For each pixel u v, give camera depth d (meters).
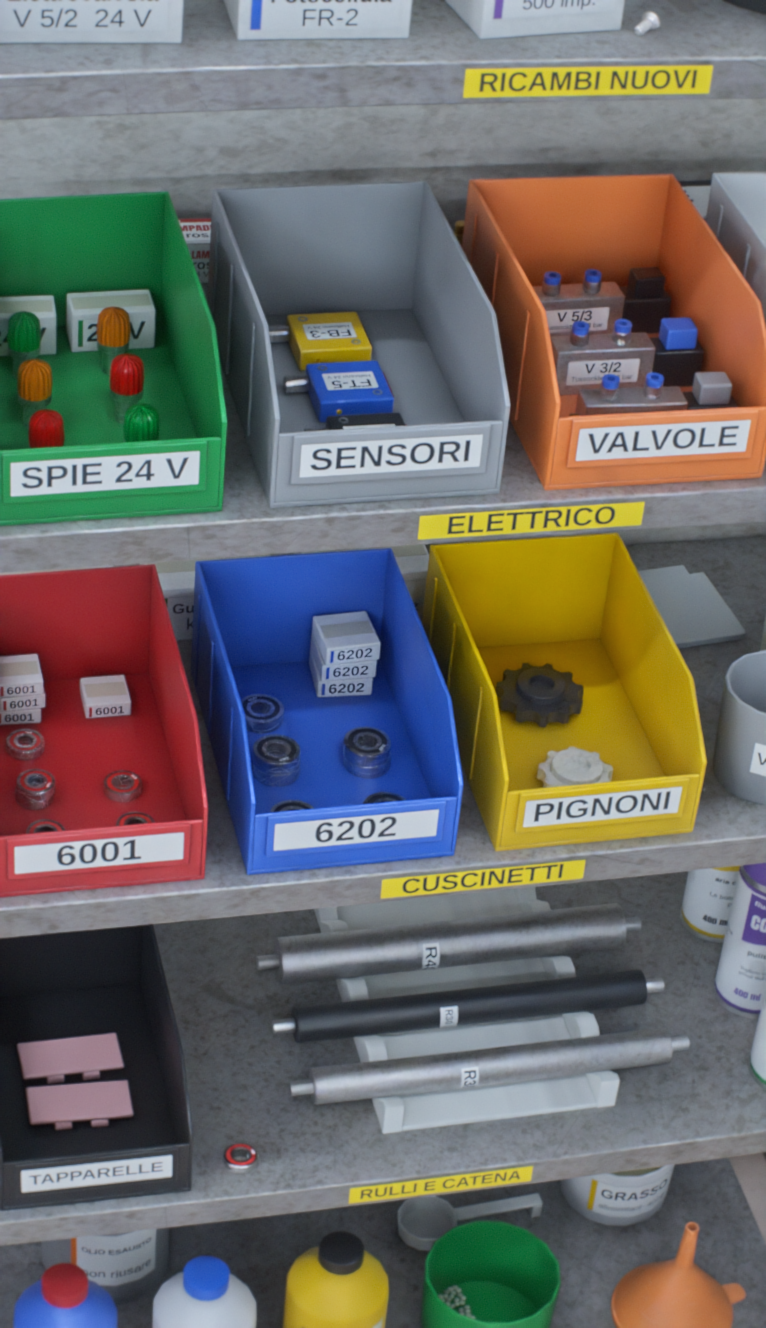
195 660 1.981
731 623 2.115
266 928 2.281
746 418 1.692
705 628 2.107
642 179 1.839
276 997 2.214
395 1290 2.423
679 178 2.005
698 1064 2.187
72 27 1.455
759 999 2.223
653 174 1.997
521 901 2.318
